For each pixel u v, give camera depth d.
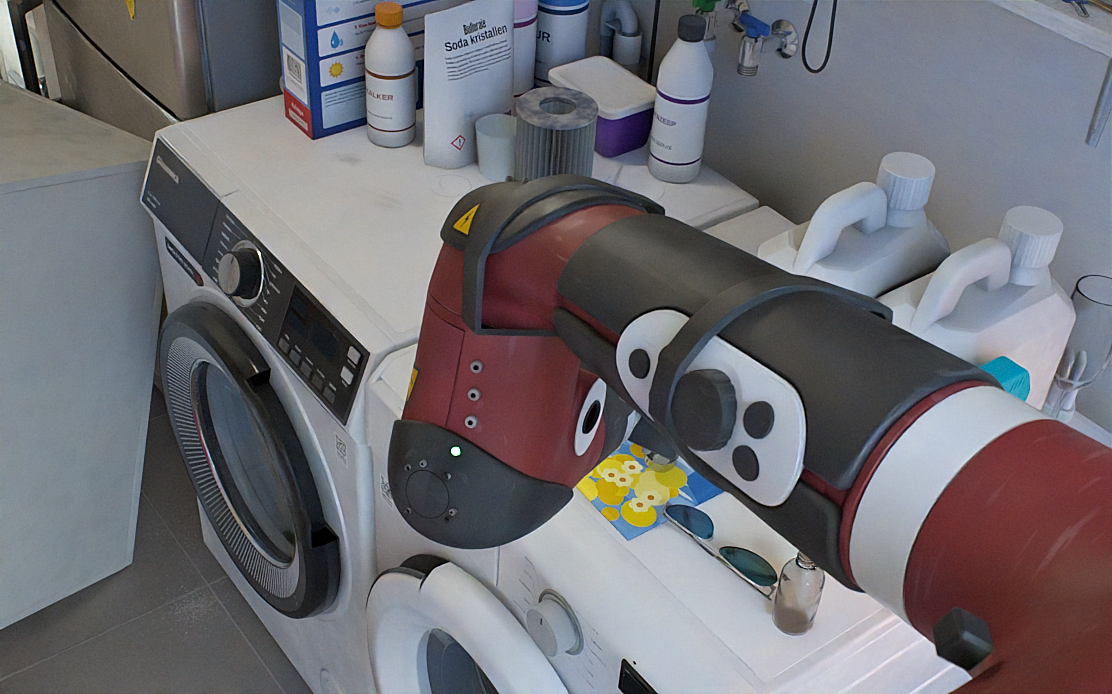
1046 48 1.495
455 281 0.658
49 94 2.649
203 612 2.304
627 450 1.427
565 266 0.587
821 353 0.488
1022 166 1.577
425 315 0.687
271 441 1.717
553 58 1.962
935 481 0.439
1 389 1.949
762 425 0.487
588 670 1.324
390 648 1.662
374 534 1.721
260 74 2.057
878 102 1.721
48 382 2.026
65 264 1.964
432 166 1.855
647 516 1.350
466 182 1.828
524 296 0.624
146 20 1.982
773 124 1.893
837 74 1.762
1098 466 0.423
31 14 2.656
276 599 1.967
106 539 2.290
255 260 1.716
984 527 0.422
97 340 2.083
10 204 1.833
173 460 2.586
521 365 0.665
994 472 0.430
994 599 0.412
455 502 0.684
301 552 1.785
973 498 0.429
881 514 0.451
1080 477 0.419
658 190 1.839
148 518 2.466
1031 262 1.282
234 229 1.751
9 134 1.994
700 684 1.208
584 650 1.317
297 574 1.852
